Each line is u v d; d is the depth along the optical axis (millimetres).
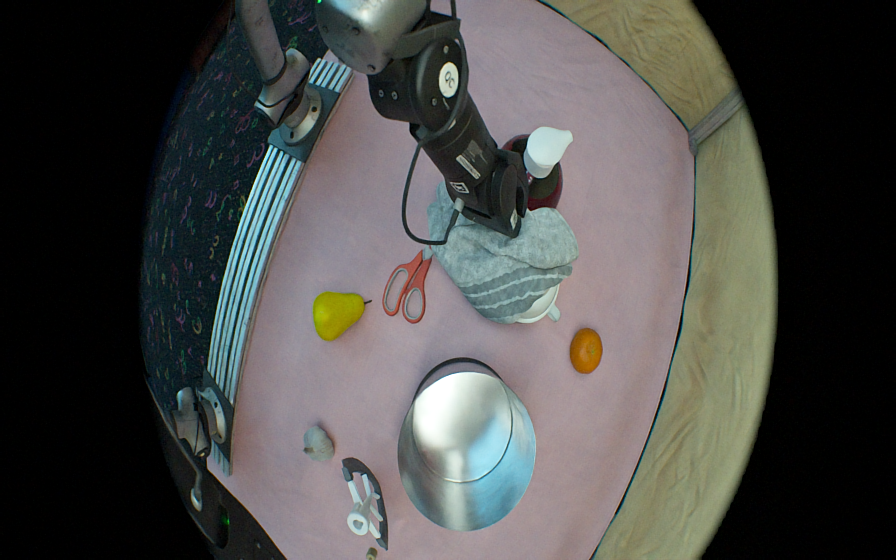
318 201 523
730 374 296
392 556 473
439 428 485
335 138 534
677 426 422
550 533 486
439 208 508
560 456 500
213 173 1242
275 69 320
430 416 486
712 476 244
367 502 401
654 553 297
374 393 500
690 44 335
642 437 506
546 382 511
